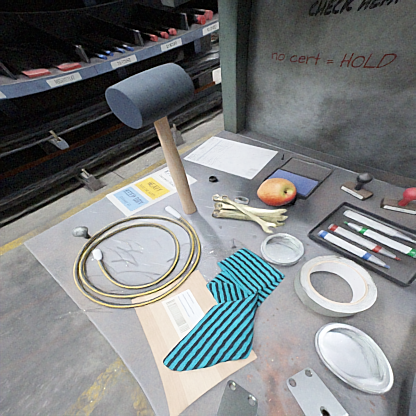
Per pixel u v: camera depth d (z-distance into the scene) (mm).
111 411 1016
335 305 354
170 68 308
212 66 2086
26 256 1527
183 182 462
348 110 546
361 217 489
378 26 448
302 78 557
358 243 460
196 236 502
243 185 605
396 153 551
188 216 551
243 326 366
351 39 471
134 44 1570
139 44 1540
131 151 2226
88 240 519
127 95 276
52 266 492
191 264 468
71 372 1102
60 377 1099
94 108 1725
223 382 344
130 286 440
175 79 306
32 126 1562
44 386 1093
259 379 343
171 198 595
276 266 451
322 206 539
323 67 518
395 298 399
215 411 330
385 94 489
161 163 2066
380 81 481
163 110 310
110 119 2221
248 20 547
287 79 580
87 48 1562
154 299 416
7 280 1427
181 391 339
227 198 547
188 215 553
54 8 1678
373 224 478
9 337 1227
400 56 452
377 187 563
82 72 1364
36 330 1228
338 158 644
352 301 393
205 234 513
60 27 1639
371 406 329
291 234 495
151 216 551
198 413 330
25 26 1563
